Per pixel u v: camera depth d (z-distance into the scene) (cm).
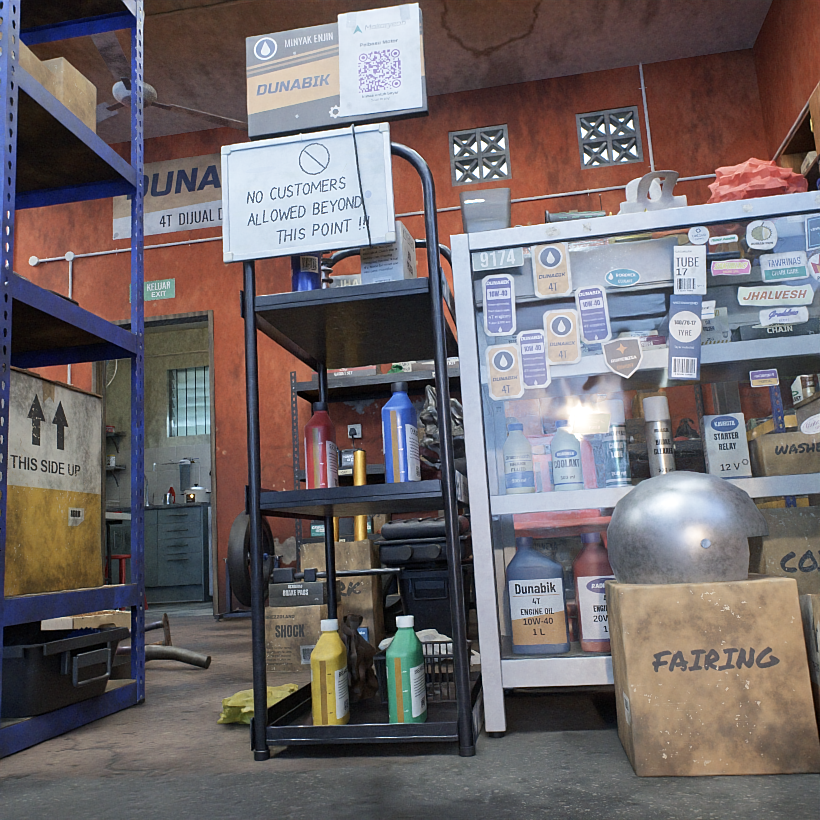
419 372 460.7
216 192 553.9
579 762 128.2
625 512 132.6
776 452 153.0
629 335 162.8
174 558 711.5
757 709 117.4
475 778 122.9
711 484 128.9
